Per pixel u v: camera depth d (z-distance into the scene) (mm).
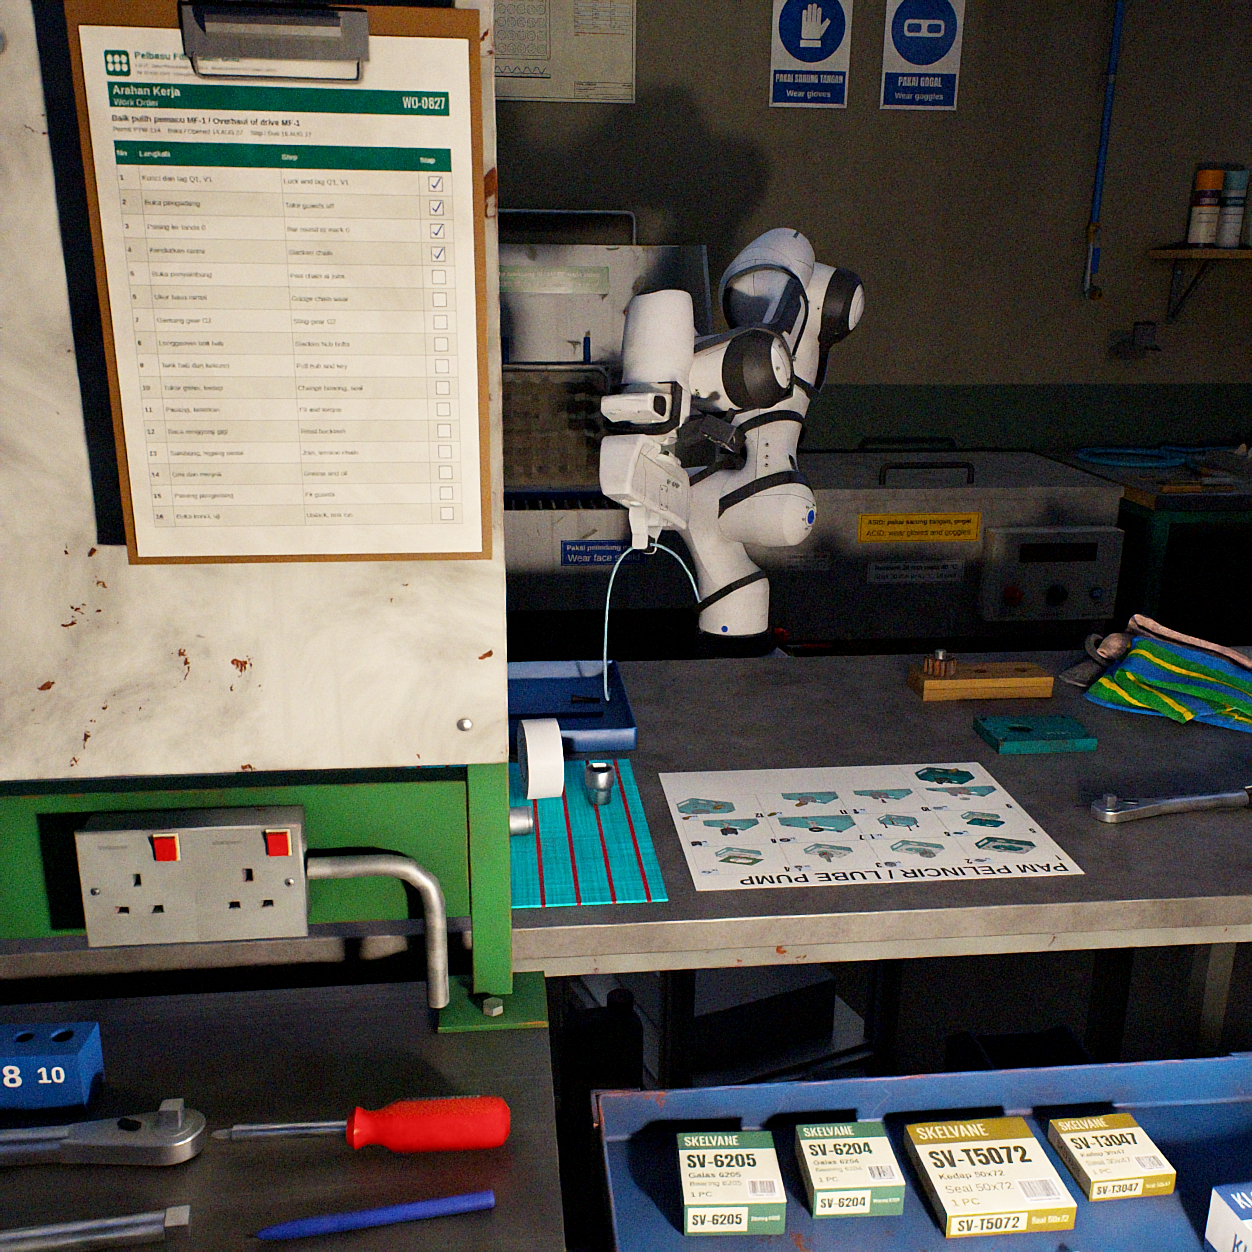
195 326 734
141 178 708
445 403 763
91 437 773
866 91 3307
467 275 743
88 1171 764
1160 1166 818
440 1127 769
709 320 2923
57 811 861
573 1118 1418
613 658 3686
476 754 861
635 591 2900
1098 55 3347
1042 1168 813
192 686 825
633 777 1334
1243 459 3252
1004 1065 1877
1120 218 3479
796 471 1853
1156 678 1549
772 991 2029
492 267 770
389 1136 769
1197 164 3460
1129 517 3739
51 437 770
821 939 1074
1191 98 3407
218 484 762
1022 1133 845
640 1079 1688
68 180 730
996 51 3315
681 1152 813
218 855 844
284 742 844
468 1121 771
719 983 2049
